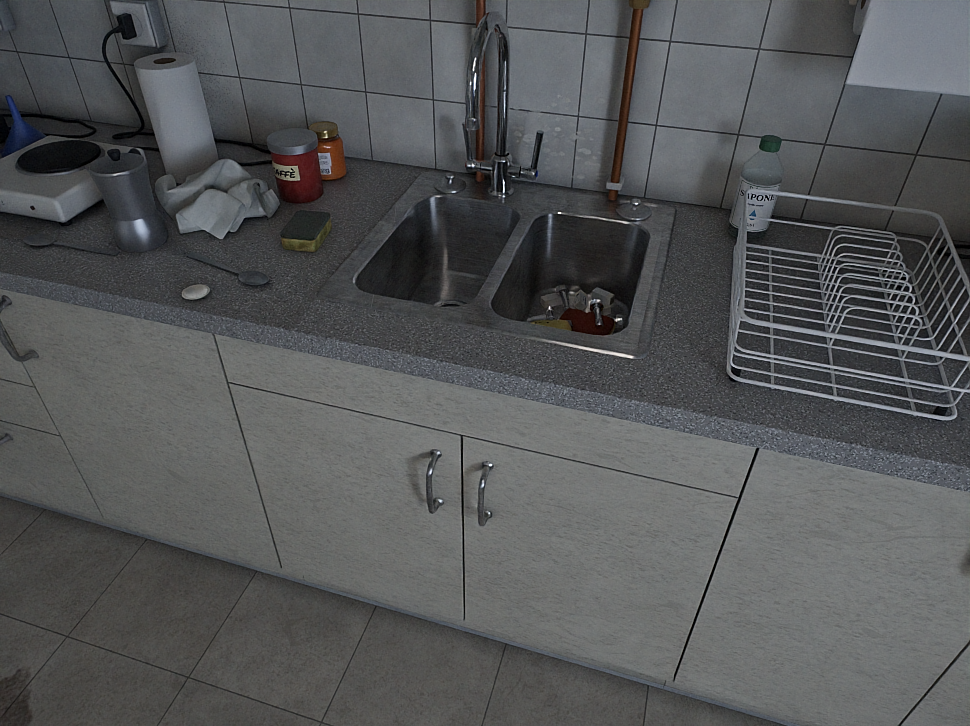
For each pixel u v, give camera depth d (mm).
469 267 1507
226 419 1335
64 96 1714
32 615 1700
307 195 1398
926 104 1185
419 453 1226
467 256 1493
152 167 1532
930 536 1001
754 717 1524
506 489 1215
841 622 1167
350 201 1413
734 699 1398
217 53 1521
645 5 1184
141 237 1237
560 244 1414
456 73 1391
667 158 1369
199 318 1122
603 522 1192
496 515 1268
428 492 1211
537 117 1396
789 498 1036
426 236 1468
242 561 1798
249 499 1484
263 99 1555
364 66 1439
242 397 1279
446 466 1226
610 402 974
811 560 1100
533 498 1209
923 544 1014
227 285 1173
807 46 1185
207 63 1542
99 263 1225
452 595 1475
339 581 1581
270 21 1441
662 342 1060
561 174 1454
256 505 1490
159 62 1381
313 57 1460
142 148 1600
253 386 1250
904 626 1128
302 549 1544
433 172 1512
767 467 1013
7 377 1475
